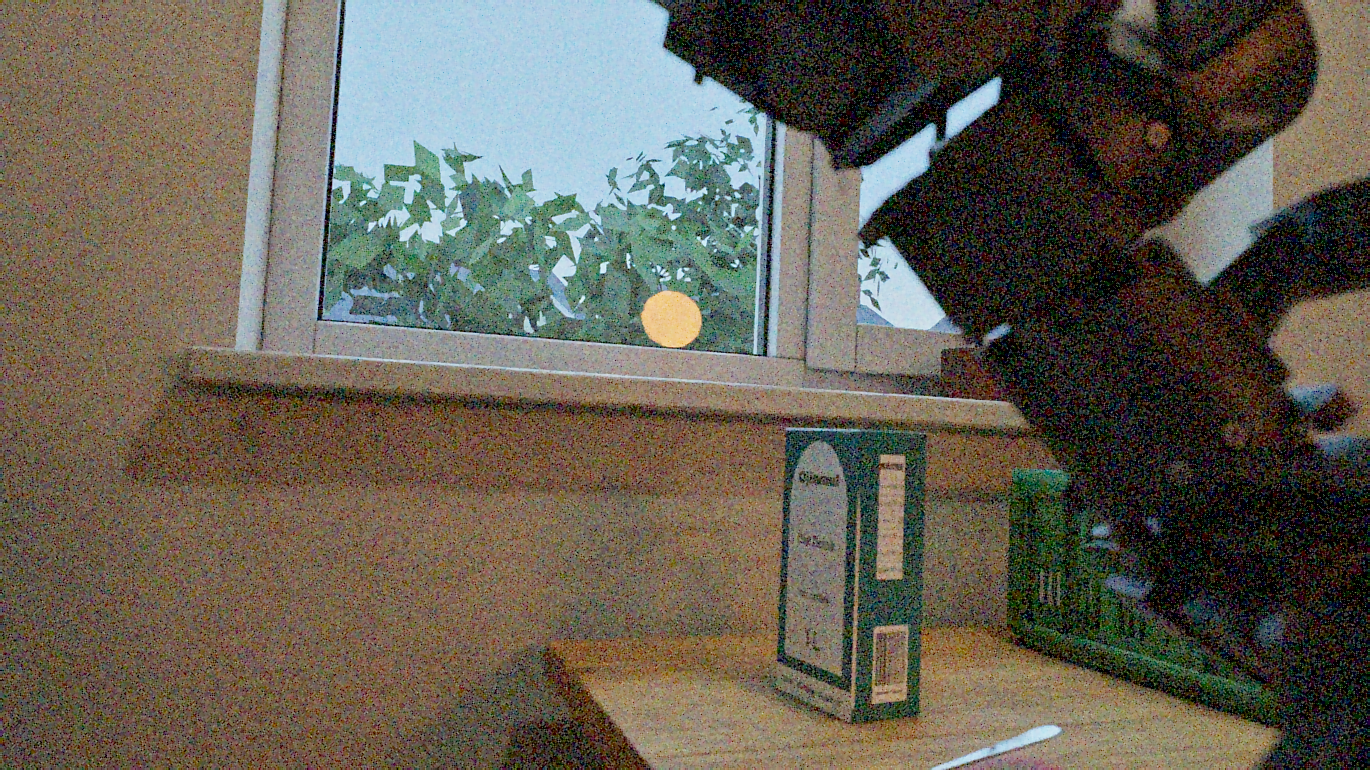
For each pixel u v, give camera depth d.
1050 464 1.054
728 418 0.920
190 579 0.751
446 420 0.827
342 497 0.793
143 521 0.741
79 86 0.741
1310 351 1.208
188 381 0.725
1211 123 0.234
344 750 0.784
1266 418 0.219
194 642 0.749
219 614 0.757
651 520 0.888
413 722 0.804
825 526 0.646
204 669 0.751
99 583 0.729
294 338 0.943
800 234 1.149
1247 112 0.238
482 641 0.828
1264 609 0.202
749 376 1.115
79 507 0.727
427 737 0.807
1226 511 0.227
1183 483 0.220
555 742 0.845
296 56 0.957
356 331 0.964
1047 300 0.237
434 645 0.813
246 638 0.763
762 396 0.891
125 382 0.742
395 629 0.803
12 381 0.716
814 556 0.655
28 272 0.723
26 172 0.726
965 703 0.670
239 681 0.759
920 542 0.641
